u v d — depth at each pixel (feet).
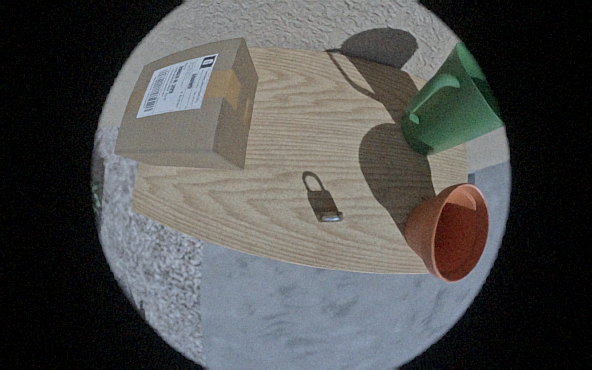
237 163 1.005
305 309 3.144
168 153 0.758
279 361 2.926
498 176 3.330
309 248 1.055
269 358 2.945
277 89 1.201
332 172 1.112
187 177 1.136
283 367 2.887
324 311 3.125
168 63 0.817
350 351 2.925
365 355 2.876
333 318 3.093
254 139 1.155
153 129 0.751
